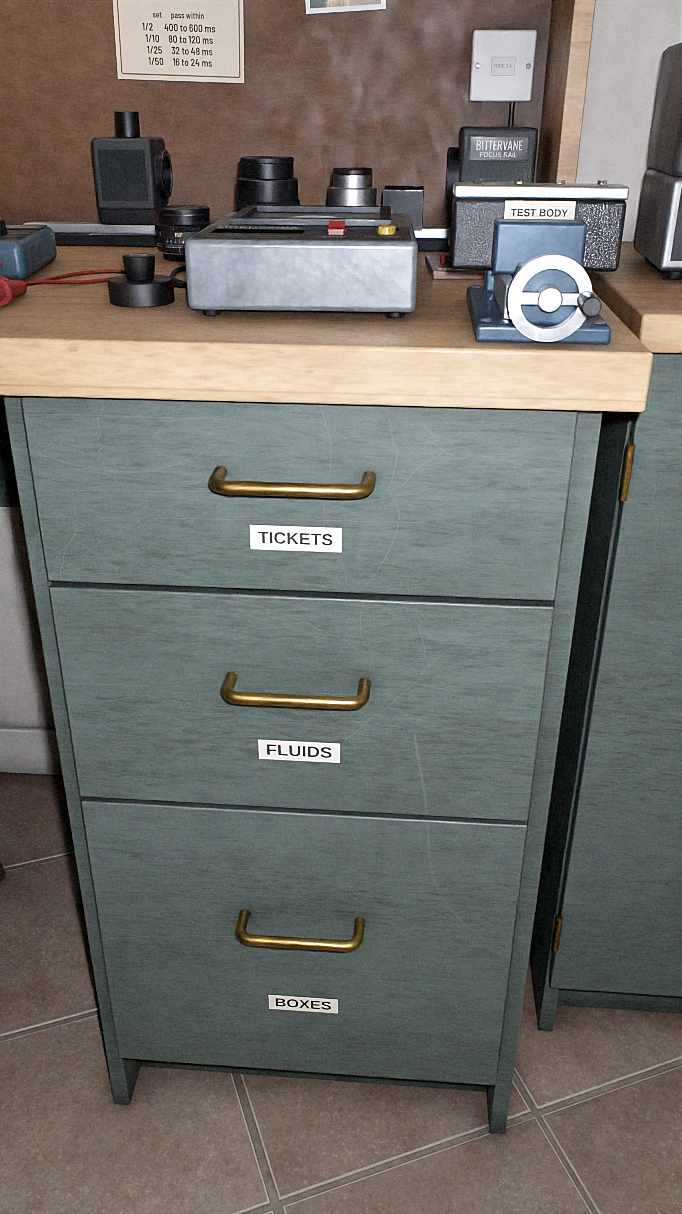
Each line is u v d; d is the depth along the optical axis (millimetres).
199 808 861
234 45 1105
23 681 1557
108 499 728
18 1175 1015
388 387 648
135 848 888
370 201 964
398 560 733
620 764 965
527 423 676
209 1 1087
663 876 1027
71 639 789
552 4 1056
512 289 620
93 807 869
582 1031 1178
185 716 815
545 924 1155
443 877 875
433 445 689
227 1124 1068
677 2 1067
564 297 620
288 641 773
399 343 646
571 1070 1130
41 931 1318
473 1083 1000
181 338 657
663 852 1012
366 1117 1076
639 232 1005
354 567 738
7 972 1255
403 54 1097
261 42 1102
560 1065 1136
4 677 1556
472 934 904
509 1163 1030
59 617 780
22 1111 1080
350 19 1085
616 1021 1192
